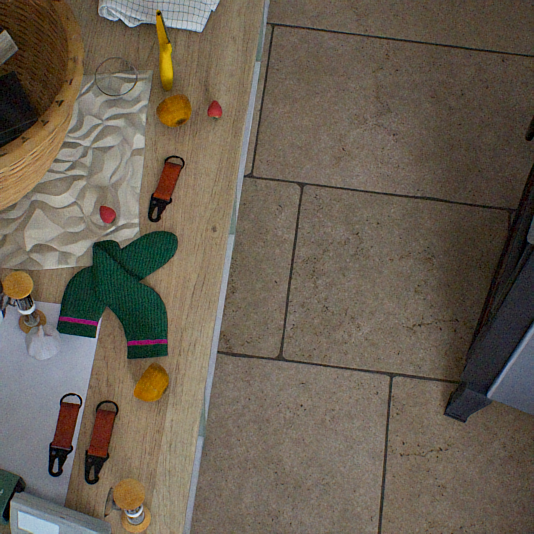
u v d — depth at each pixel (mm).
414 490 2466
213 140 1796
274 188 2767
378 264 2692
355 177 2790
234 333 2603
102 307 1663
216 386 2547
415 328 2627
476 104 2895
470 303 2659
